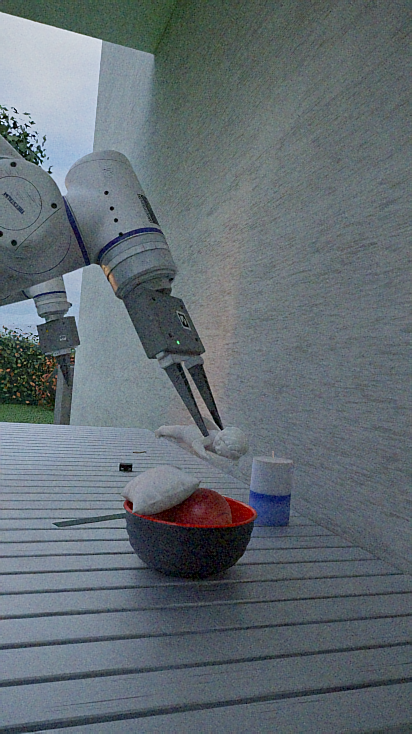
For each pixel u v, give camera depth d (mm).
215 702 431
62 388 6177
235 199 1667
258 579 696
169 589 639
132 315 686
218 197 1822
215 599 622
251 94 1610
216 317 1745
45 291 1597
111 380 3626
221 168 1817
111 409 3532
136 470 1354
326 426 1076
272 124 1446
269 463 950
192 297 2014
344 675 483
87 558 718
